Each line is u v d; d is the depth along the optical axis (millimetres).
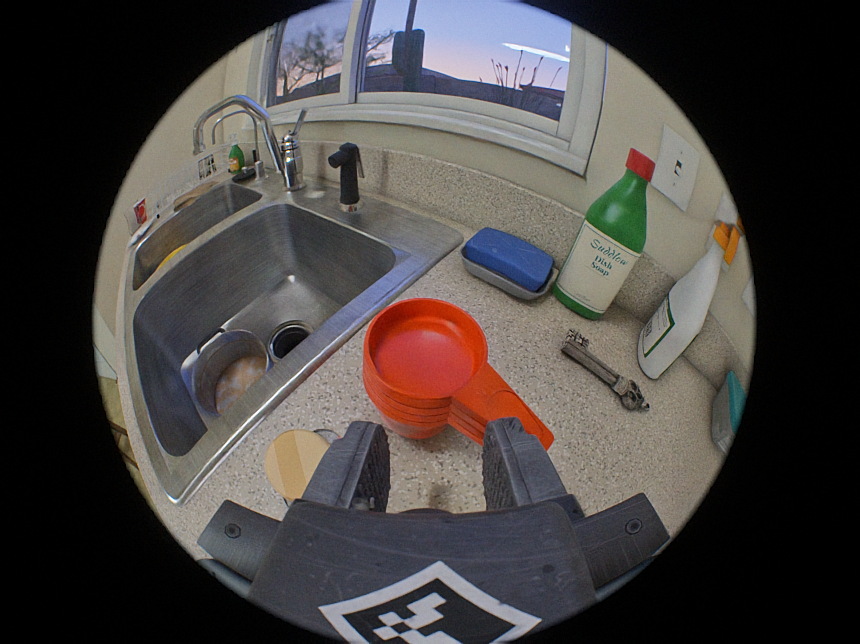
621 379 230
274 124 510
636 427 209
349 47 326
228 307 477
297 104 520
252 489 149
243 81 452
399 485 175
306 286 575
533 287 302
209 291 416
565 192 314
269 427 189
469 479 181
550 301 328
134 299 248
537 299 327
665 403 227
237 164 633
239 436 173
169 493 102
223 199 622
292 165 448
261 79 462
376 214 428
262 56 378
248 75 425
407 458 190
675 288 223
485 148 341
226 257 423
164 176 564
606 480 173
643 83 105
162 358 315
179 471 127
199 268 373
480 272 324
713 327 214
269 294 550
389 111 394
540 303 323
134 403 144
